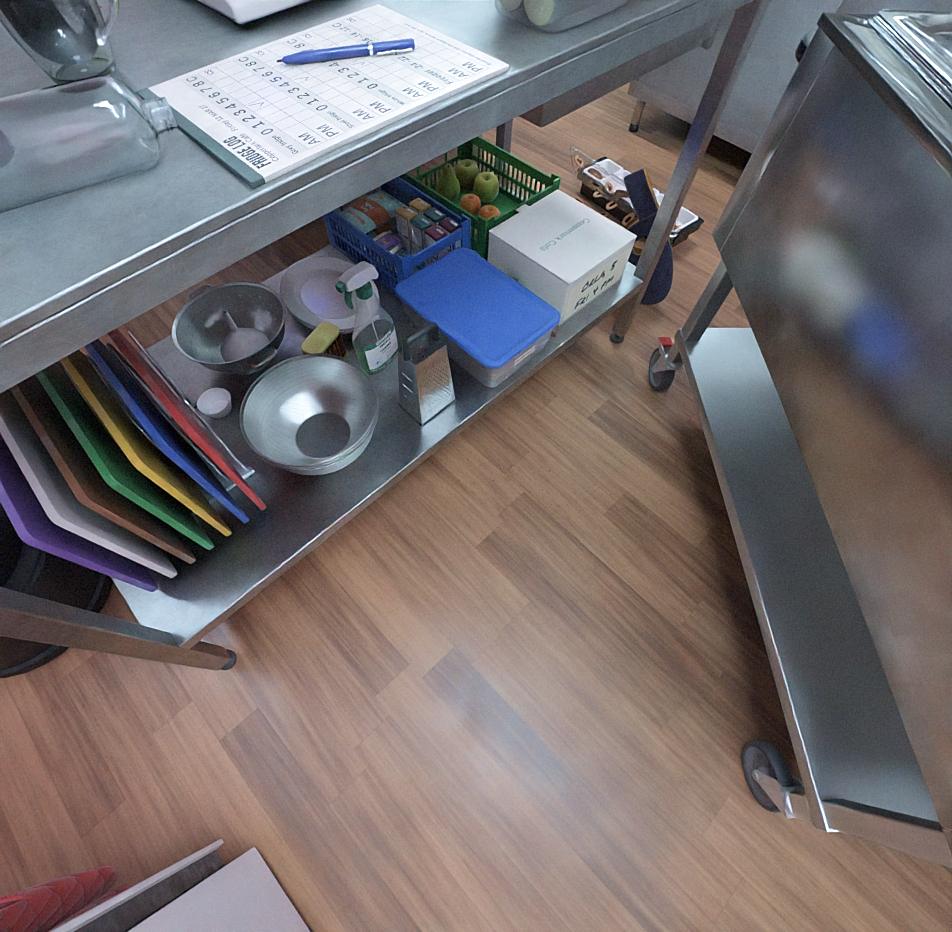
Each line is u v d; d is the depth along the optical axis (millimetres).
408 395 986
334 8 531
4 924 553
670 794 941
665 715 1007
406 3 538
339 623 1089
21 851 882
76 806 918
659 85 1815
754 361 1144
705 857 893
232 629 1079
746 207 826
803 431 708
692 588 1133
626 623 1095
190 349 1047
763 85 1580
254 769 954
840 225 623
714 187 1860
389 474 984
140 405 708
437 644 1071
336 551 1167
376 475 983
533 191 1314
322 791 939
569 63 504
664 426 1341
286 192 385
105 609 1095
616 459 1291
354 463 995
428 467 1274
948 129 495
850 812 678
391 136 416
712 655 1064
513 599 1119
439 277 1104
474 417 1069
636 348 1470
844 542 634
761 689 1031
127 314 361
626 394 1389
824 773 753
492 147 1316
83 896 674
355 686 1029
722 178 1890
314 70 452
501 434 1323
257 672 1039
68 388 774
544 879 877
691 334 1150
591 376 1418
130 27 509
